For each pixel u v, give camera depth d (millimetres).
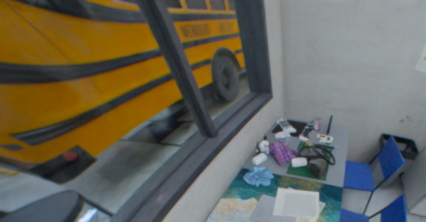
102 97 1424
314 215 880
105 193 2026
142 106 1883
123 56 1478
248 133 1150
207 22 2324
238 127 969
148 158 2481
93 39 1253
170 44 489
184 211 738
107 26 1309
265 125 1398
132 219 559
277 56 1231
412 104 1329
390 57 1091
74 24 1160
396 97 1331
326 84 1432
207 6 2204
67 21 1135
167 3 1874
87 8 1195
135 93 1730
